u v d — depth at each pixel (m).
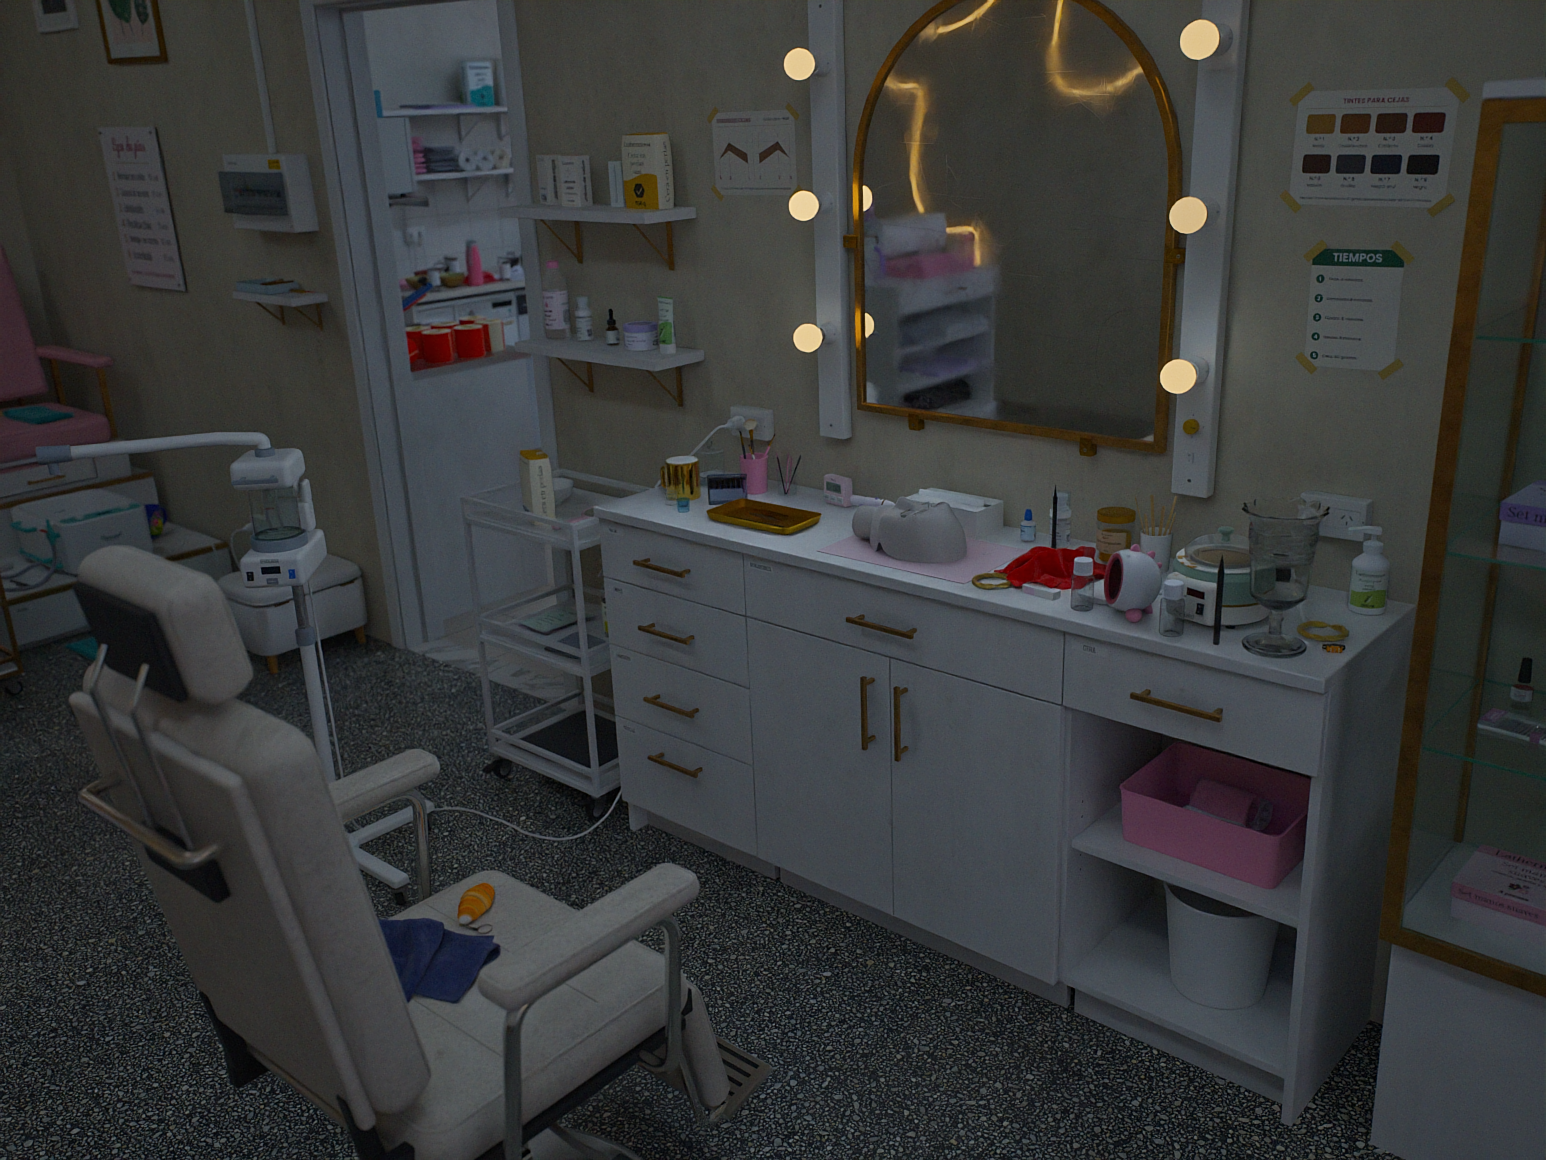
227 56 4.479
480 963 2.061
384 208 4.383
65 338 5.886
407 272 7.214
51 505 5.270
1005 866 2.709
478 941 2.099
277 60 4.302
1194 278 2.514
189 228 4.946
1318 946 2.393
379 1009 1.676
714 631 3.086
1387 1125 2.389
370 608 4.849
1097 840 2.620
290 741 1.532
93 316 5.652
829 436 3.190
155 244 5.106
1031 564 2.626
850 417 3.168
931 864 2.840
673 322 3.373
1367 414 2.415
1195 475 2.617
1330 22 2.287
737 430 3.388
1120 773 2.737
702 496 3.279
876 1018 2.782
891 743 2.828
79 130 5.282
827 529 2.995
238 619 4.595
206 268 4.946
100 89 5.087
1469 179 2.216
